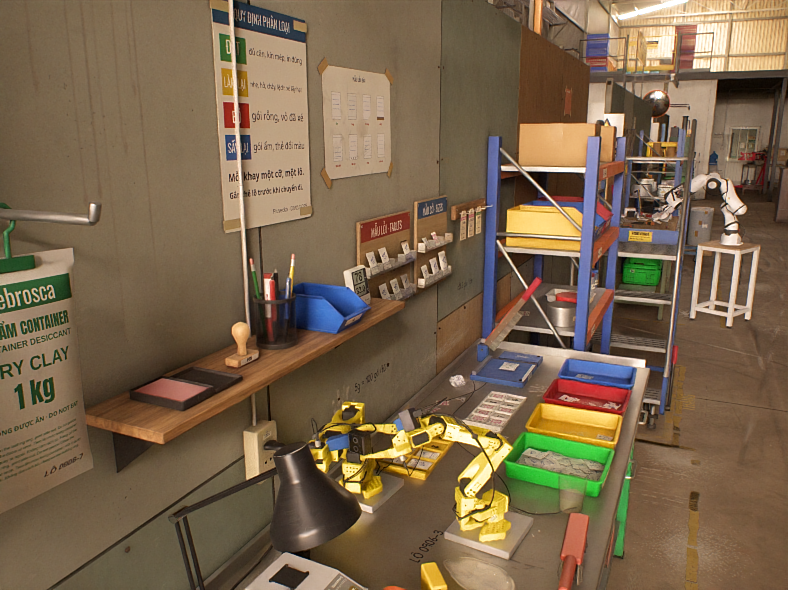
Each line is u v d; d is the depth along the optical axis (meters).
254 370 1.130
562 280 4.521
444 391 2.294
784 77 16.771
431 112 2.075
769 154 19.937
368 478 1.625
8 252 0.730
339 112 1.556
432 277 2.147
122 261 1.008
